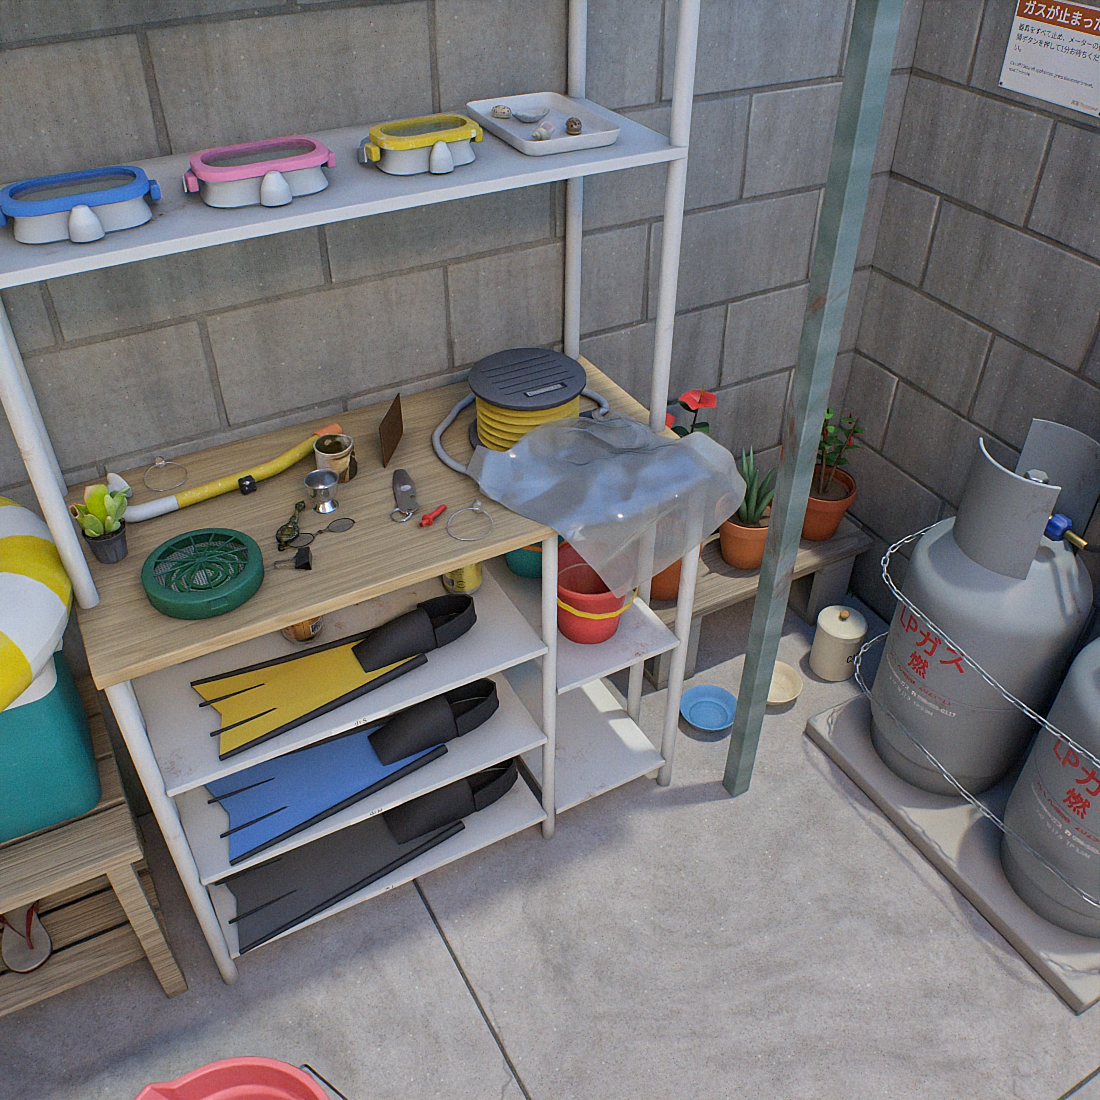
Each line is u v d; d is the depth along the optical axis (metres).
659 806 2.023
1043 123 1.681
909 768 1.991
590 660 1.753
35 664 1.188
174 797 1.653
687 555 1.679
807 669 2.323
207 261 1.452
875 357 2.213
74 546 1.257
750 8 1.650
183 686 1.548
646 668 2.289
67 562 1.265
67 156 1.283
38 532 1.291
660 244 1.836
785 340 2.139
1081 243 1.689
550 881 1.888
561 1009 1.693
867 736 2.108
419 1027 1.667
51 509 1.213
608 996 1.712
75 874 1.415
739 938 1.797
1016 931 1.756
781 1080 1.599
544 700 1.713
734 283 1.977
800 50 1.745
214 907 1.739
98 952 1.642
